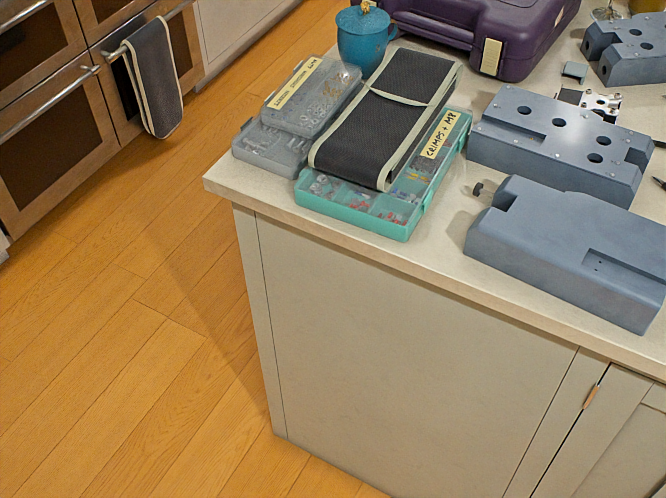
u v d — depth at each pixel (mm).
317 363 1306
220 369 1840
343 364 1254
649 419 922
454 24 1182
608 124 993
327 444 1575
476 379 1060
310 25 3015
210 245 2142
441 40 1168
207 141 2484
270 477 1637
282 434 1682
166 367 1846
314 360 1304
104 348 1888
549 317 836
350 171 907
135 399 1781
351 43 1097
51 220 2223
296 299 1174
